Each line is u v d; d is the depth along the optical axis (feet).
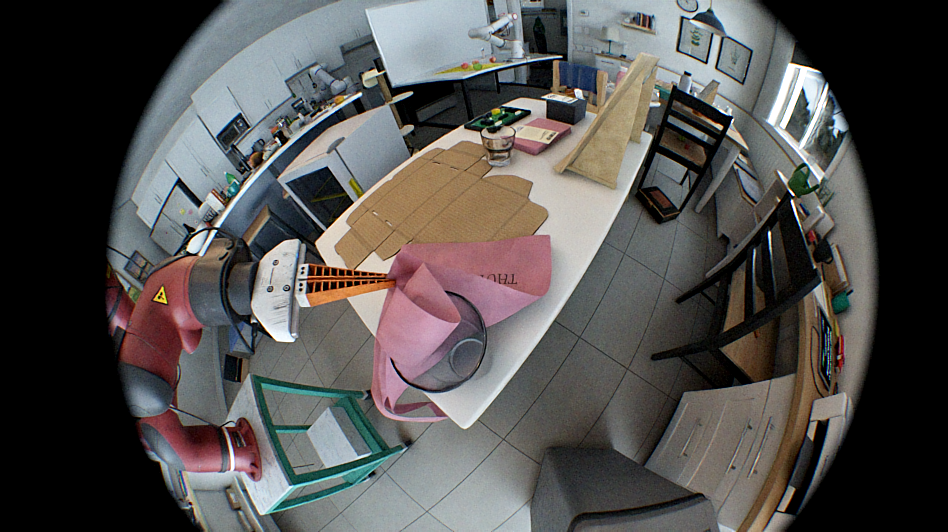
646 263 3.651
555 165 1.588
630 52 4.826
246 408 0.919
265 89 3.673
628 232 4.036
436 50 5.487
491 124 2.009
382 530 1.771
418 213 1.489
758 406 0.732
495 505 2.101
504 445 2.603
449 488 2.299
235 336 3.142
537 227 1.286
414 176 1.746
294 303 0.544
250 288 0.425
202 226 1.757
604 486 1.149
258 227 2.818
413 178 1.732
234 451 0.495
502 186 1.507
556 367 3.072
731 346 1.403
